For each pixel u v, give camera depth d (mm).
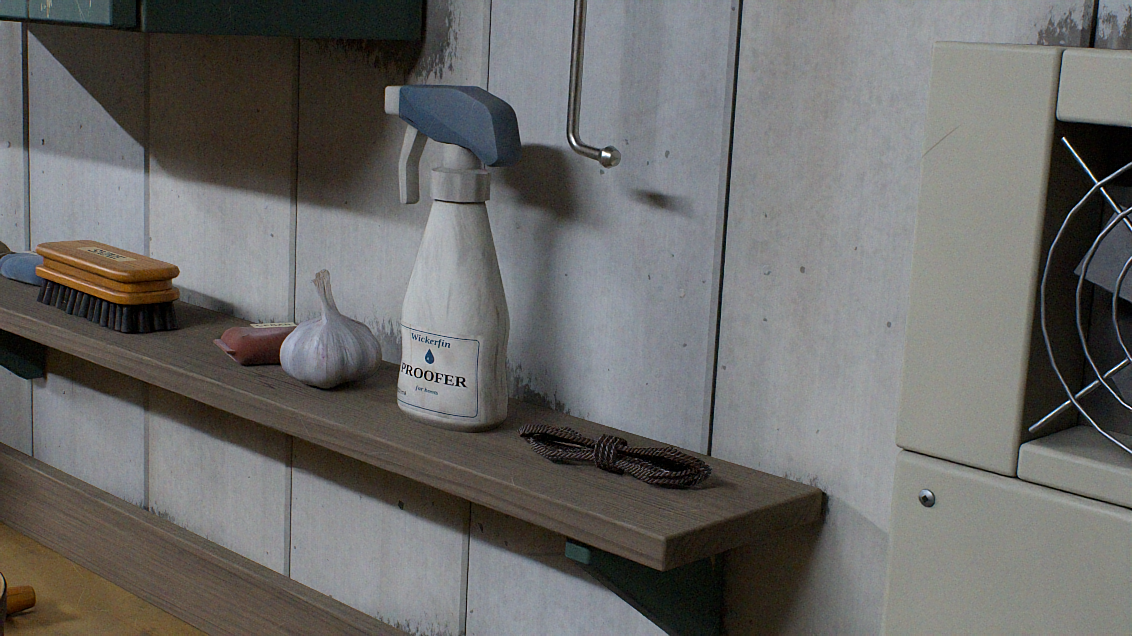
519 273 998
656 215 913
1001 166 642
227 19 924
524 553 1021
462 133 893
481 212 909
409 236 1069
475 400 909
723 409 893
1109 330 675
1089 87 612
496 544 1039
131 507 1342
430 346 916
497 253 1010
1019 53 631
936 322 670
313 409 952
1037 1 736
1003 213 643
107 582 1359
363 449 907
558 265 973
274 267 1182
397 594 1118
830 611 855
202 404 1270
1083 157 649
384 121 1075
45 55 1390
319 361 980
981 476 664
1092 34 724
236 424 1238
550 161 968
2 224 1479
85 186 1364
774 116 848
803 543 863
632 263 930
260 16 940
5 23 1435
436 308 911
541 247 981
